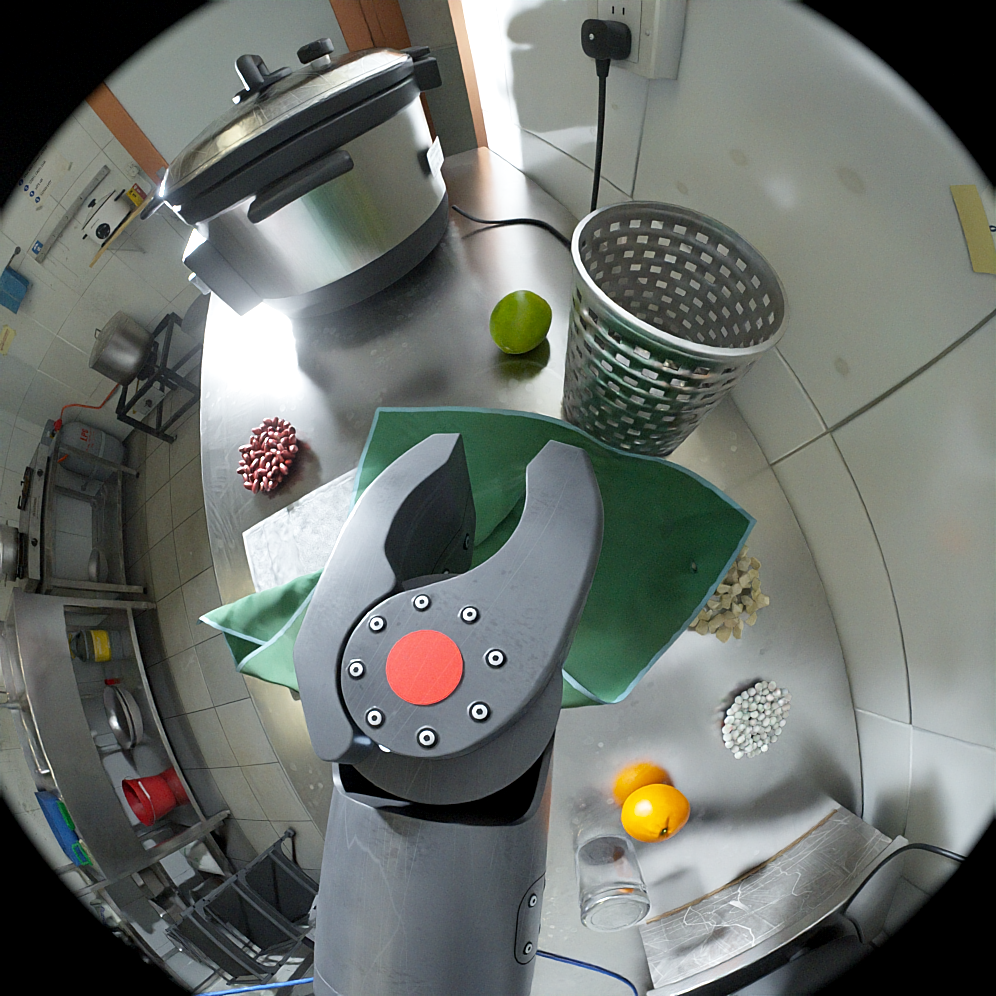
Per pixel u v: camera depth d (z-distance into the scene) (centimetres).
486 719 6.6
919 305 8.2
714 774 23.1
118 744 81.5
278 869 74.6
